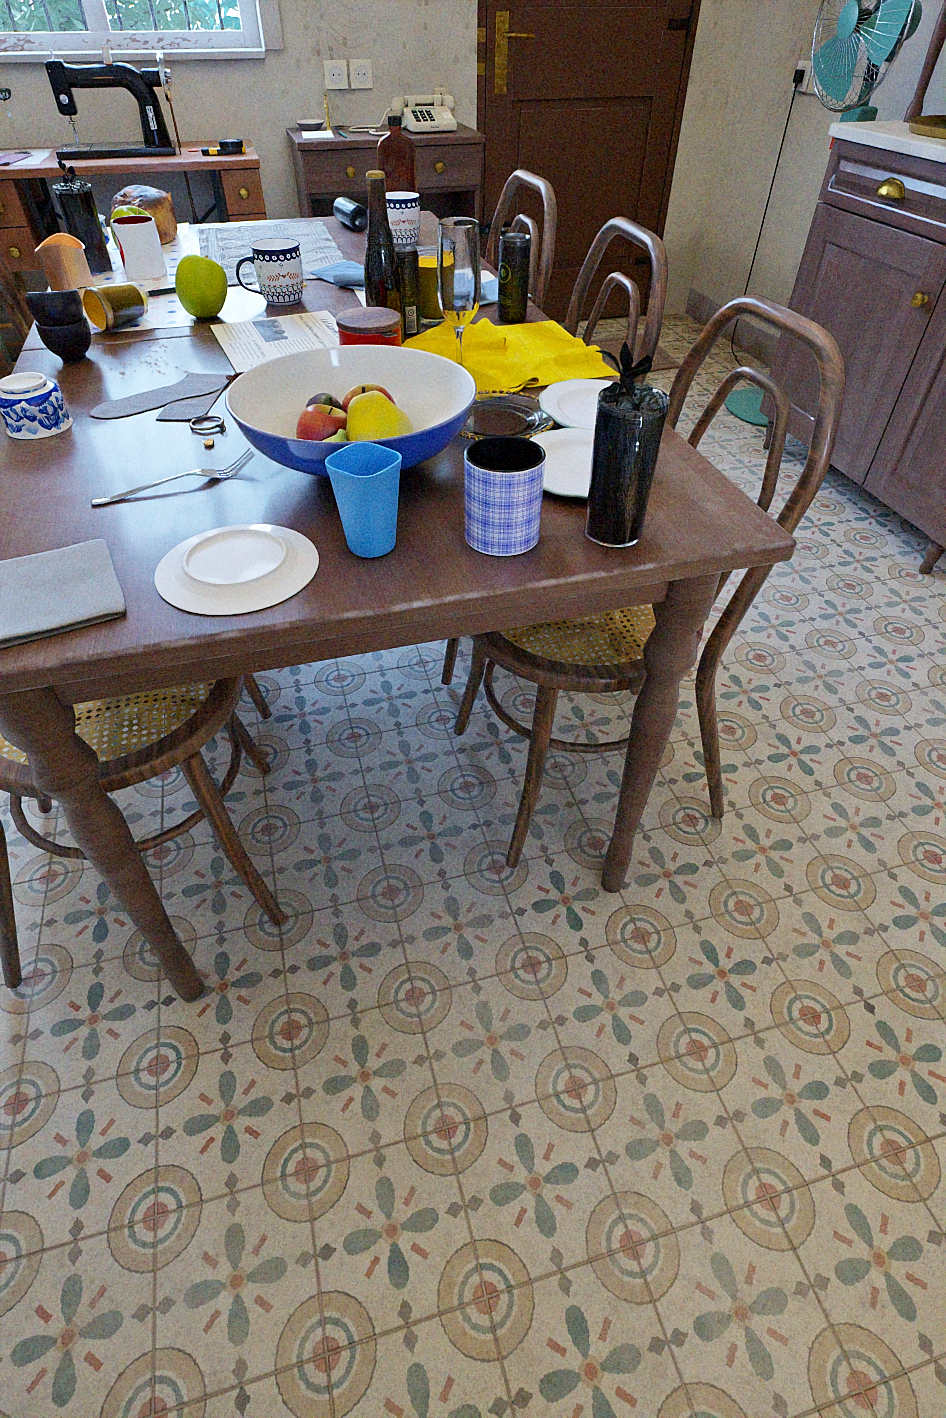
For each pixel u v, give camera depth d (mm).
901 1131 1075
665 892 1358
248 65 2691
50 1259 966
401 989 1226
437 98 2769
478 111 2968
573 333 1599
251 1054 1151
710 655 1163
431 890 1360
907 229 1896
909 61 2338
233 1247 975
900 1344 907
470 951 1275
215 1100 1104
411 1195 1017
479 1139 1067
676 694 1014
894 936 1296
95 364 1173
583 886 1367
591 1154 1054
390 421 842
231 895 1352
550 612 862
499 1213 1003
